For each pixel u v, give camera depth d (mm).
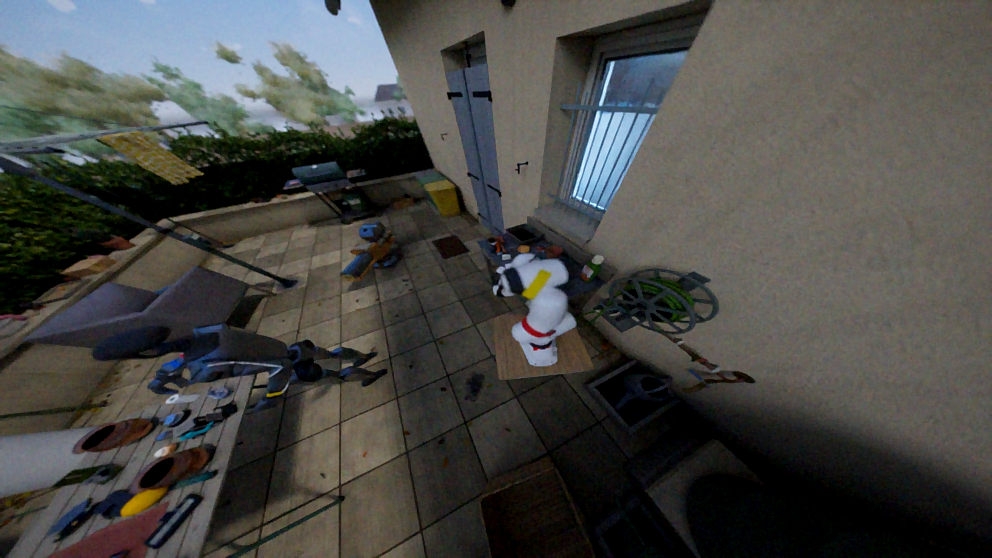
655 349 1230
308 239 3209
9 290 1811
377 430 1335
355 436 1320
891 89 345
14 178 2166
